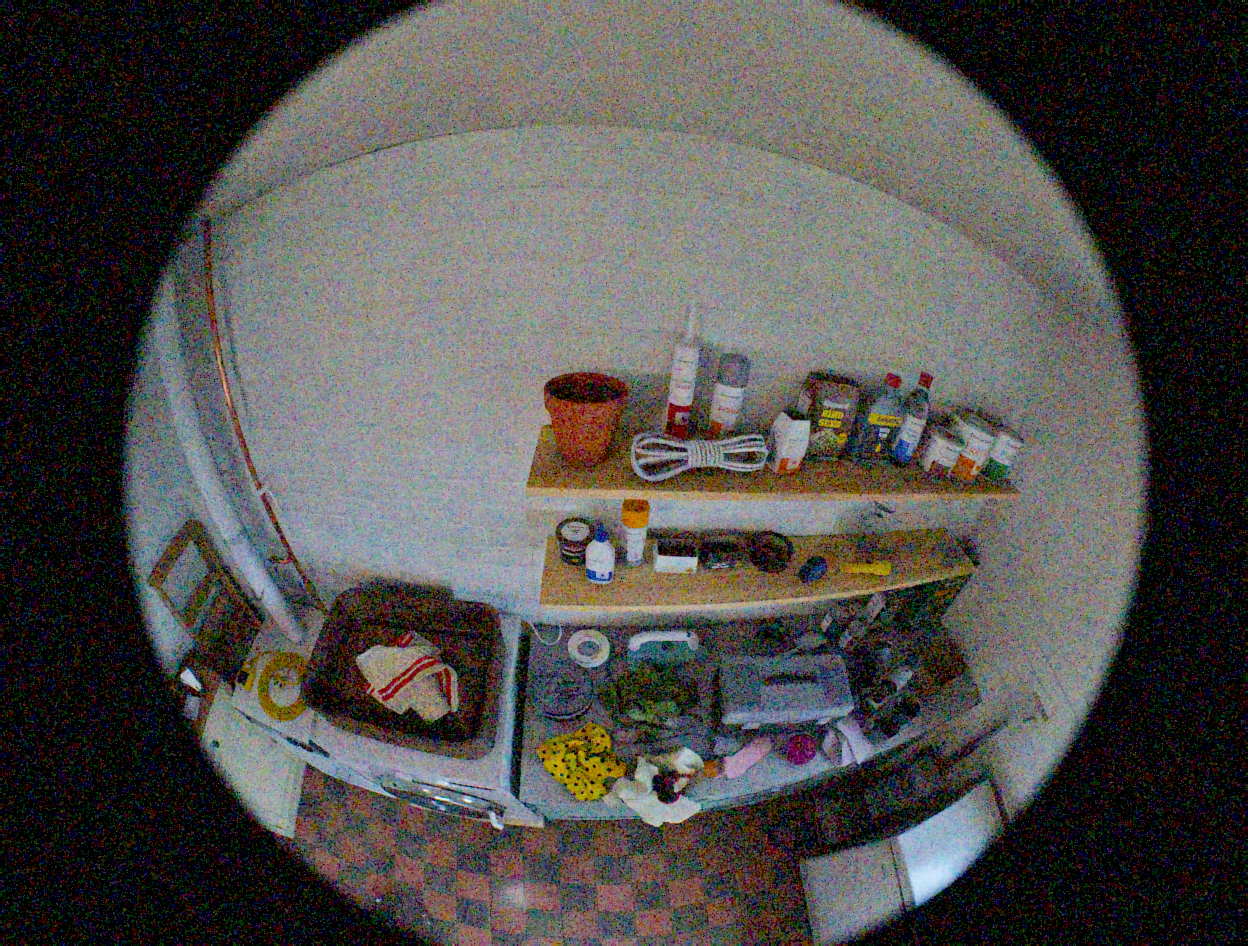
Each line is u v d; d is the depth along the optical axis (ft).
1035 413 2.981
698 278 2.411
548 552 3.337
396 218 1.950
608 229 2.191
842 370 2.825
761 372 2.805
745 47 0.664
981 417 3.160
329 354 2.391
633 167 1.972
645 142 1.874
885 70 0.520
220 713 2.259
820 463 2.810
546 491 2.302
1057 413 2.615
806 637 4.269
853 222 2.170
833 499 2.519
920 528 3.981
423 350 2.498
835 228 2.210
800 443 2.517
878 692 3.244
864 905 1.911
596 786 2.748
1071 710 1.671
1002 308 2.469
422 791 2.603
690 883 3.538
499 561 3.668
